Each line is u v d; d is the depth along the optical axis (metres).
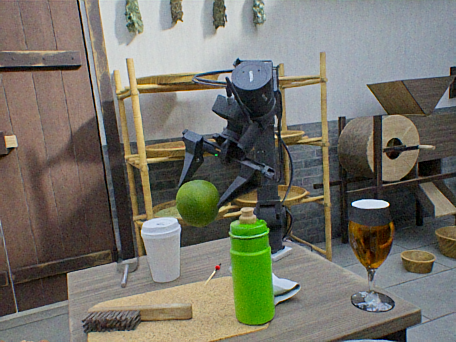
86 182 2.409
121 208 2.481
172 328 0.723
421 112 2.764
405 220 3.471
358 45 3.006
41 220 2.347
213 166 2.705
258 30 2.680
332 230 3.187
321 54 2.311
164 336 0.700
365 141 2.642
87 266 2.459
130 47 2.384
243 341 0.672
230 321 0.729
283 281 0.827
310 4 2.800
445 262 2.616
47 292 2.423
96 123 2.421
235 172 2.776
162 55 2.462
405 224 3.417
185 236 2.706
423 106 2.732
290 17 2.756
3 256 2.301
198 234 2.739
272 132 0.942
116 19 2.332
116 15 2.329
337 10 2.890
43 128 2.277
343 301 0.776
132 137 2.466
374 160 2.637
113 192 2.463
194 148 0.627
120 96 2.281
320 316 0.730
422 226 3.336
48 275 2.381
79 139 2.357
